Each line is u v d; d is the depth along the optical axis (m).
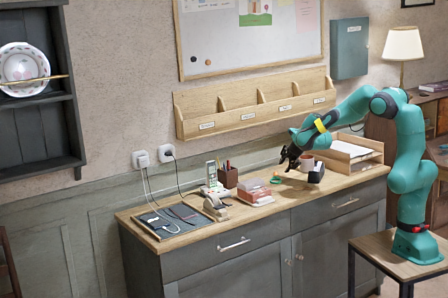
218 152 2.633
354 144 2.886
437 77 3.561
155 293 2.160
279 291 2.470
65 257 2.301
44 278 2.271
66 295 2.348
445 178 2.825
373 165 2.737
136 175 2.398
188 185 2.585
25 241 2.187
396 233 2.178
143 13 2.262
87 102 2.207
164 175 2.501
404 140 2.052
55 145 2.162
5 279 2.175
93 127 2.247
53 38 2.057
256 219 2.261
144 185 2.451
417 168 2.045
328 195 2.506
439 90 3.214
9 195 2.108
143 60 2.310
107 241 2.406
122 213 2.351
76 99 2.026
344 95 3.083
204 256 2.156
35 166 2.065
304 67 2.857
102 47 2.192
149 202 2.487
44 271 2.264
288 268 2.460
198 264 2.148
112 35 2.205
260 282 2.384
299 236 2.454
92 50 2.171
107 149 2.306
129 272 2.394
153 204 2.429
